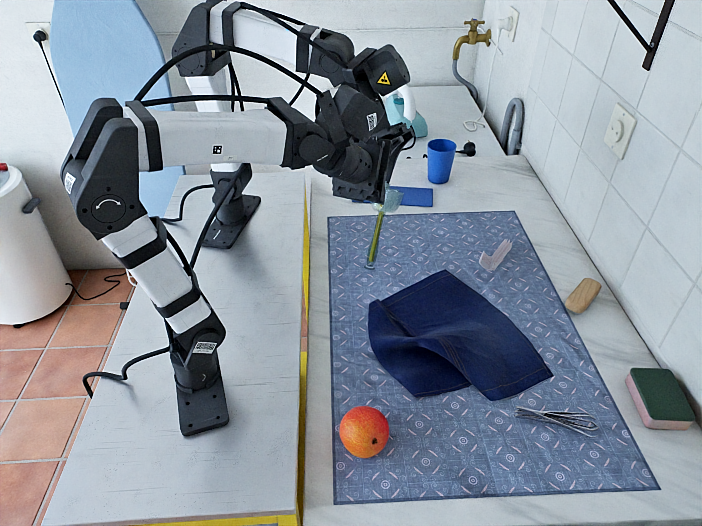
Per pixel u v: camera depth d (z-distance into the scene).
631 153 0.966
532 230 1.210
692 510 0.714
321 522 0.701
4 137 2.048
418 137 1.634
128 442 0.759
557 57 1.261
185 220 1.193
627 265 0.991
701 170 0.789
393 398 0.851
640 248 0.948
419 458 0.770
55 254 2.181
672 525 0.717
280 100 0.688
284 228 1.167
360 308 1.012
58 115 2.002
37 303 2.136
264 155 0.653
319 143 0.677
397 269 1.102
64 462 1.719
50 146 2.080
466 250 1.151
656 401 0.810
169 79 1.936
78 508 0.687
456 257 1.133
